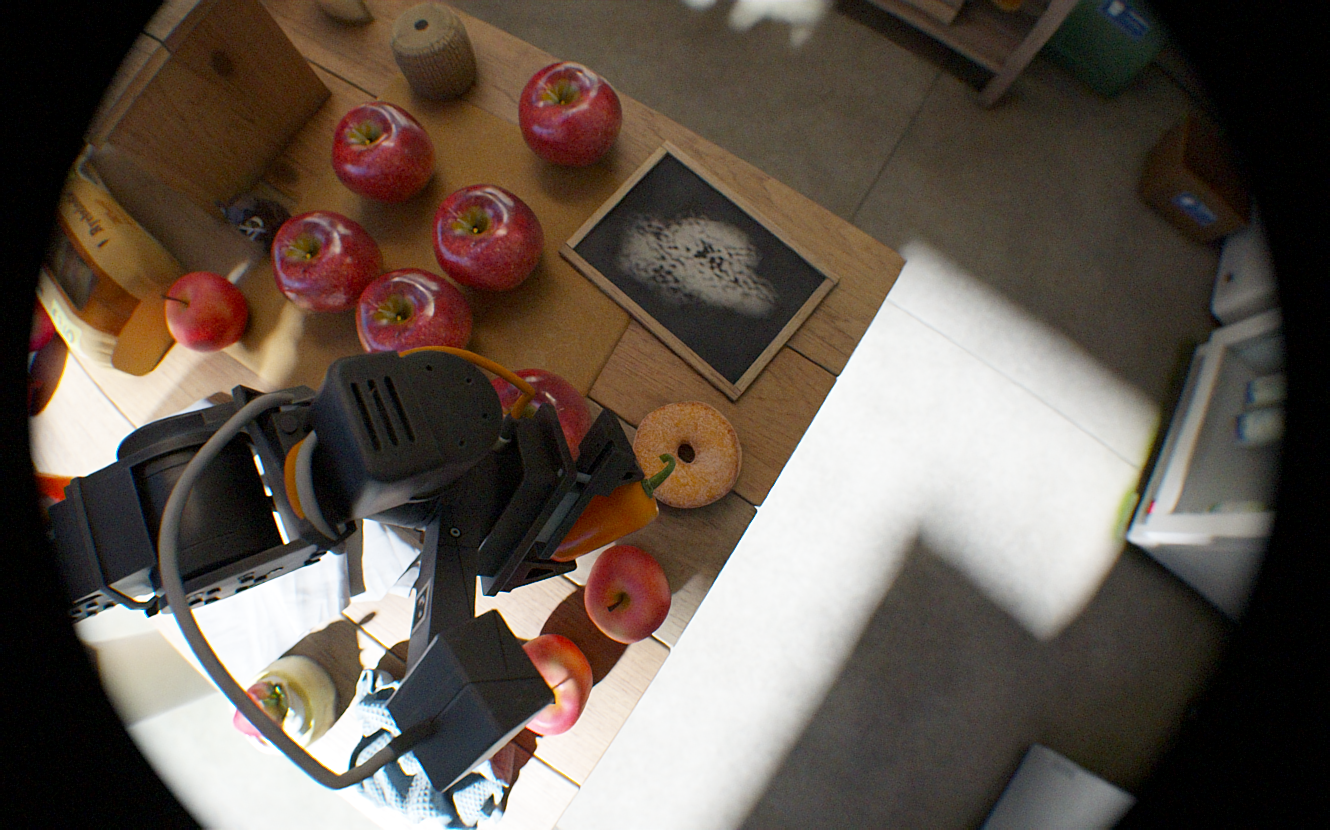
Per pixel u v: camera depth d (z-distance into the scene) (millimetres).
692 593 459
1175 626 1214
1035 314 1358
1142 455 1294
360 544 451
